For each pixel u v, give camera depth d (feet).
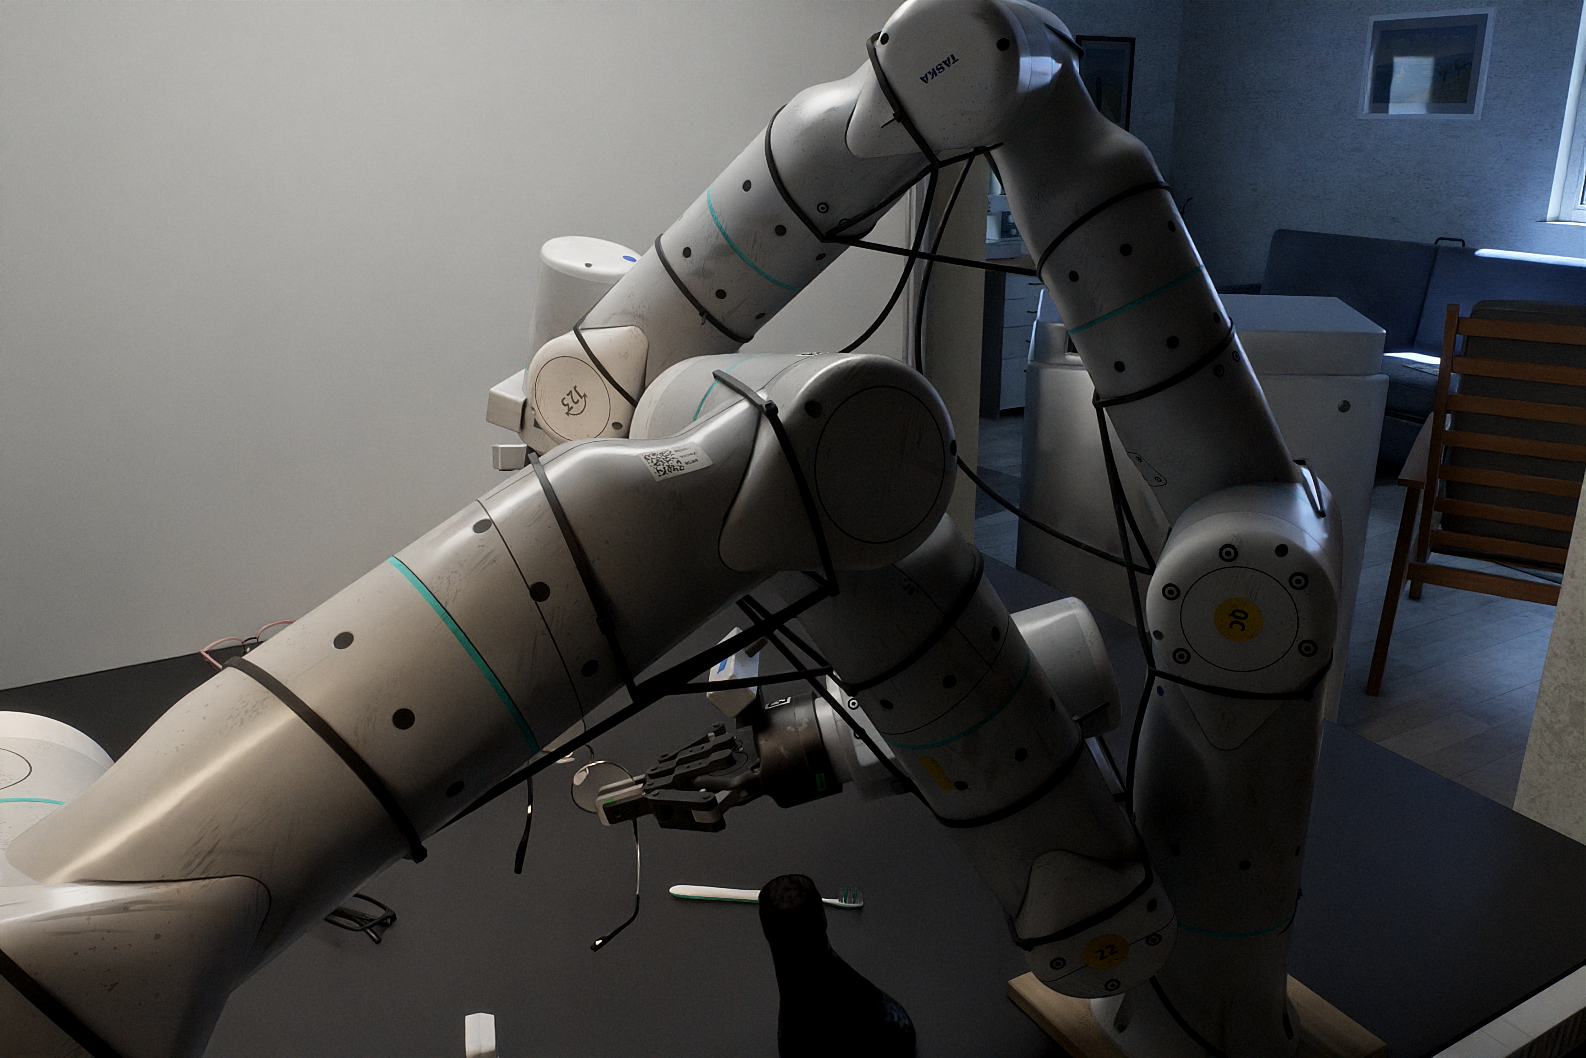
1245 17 20.308
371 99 5.086
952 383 7.979
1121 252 2.661
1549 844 3.888
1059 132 2.712
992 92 2.452
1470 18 16.906
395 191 5.238
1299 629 2.463
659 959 3.401
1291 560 2.434
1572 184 16.382
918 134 2.542
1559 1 15.855
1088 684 2.637
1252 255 21.028
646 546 1.635
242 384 5.156
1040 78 2.587
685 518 1.662
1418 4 17.594
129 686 5.061
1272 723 2.602
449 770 1.539
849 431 1.732
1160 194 2.688
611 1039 3.102
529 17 5.303
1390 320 17.597
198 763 1.426
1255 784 2.654
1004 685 2.233
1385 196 18.604
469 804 1.633
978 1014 3.182
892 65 2.521
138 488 5.070
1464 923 3.512
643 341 3.044
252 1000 3.237
